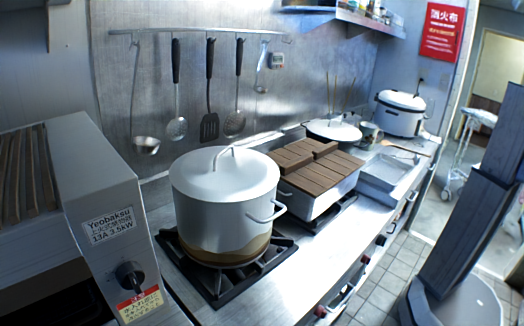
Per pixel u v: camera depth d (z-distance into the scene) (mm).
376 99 1543
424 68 1482
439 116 1505
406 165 1056
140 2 577
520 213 2063
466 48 1247
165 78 718
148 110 718
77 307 343
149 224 754
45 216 235
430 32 1319
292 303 553
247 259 581
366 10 1019
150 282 379
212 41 700
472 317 921
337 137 1049
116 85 622
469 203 912
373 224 818
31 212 226
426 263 1135
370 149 1238
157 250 665
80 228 268
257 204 522
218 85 864
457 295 1050
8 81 425
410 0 1398
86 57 541
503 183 770
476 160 3261
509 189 750
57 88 516
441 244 1052
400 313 1166
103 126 636
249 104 1001
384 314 1243
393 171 1017
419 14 1391
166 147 808
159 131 769
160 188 810
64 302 374
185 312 553
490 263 1511
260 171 573
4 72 411
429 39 1338
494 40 3763
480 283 1096
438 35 1290
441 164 3041
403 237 1820
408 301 1128
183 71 751
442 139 1522
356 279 1047
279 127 1188
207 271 774
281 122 1185
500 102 4029
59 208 251
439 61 1402
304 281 611
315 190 710
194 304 532
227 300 537
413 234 1846
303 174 785
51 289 256
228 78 882
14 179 268
